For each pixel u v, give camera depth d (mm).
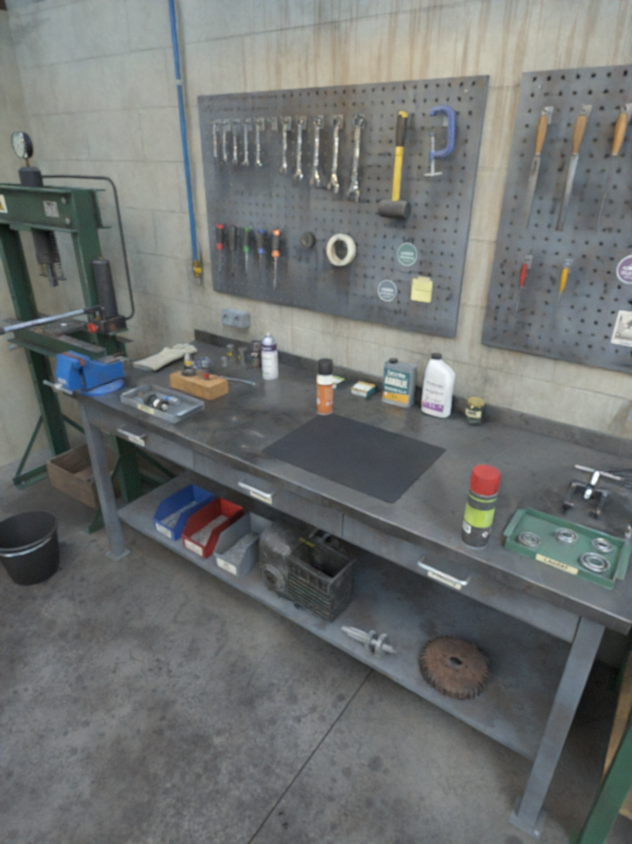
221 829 1540
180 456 1912
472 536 1280
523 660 1801
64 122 2748
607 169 1457
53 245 2454
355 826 1549
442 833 1534
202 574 2470
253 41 1958
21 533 2503
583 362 1677
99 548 2627
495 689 1703
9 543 2462
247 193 2204
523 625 1935
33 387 3343
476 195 1700
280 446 1731
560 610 1221
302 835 1528
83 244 2281
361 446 1735
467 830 1542
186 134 2304
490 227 1711
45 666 2024
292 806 1595
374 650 1834
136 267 2839
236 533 2283
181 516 2326
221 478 1814
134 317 3014
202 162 2284
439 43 1602
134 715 1850
